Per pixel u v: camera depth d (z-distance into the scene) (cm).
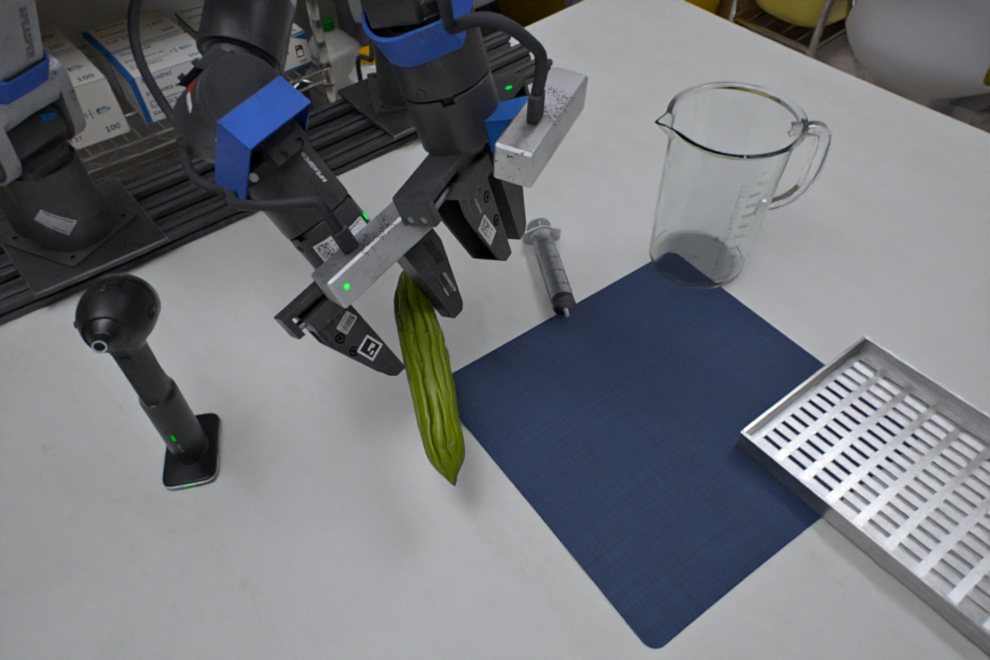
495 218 52.1
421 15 42.0
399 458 65.0
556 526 60.6
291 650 55.0
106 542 60.7
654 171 90.7
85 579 58.8
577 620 56.0
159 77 159.5
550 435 66.2
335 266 51.3
